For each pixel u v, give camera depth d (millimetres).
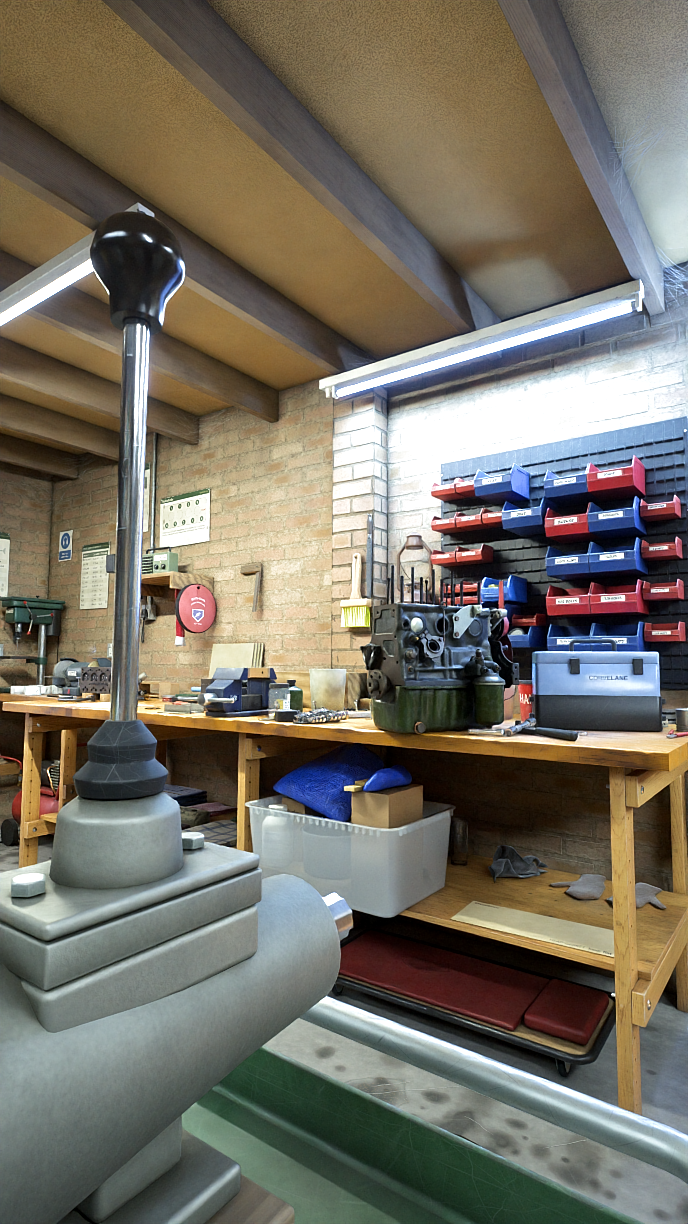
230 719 2181
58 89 1602
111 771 257
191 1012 249
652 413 2298
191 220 2073
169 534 3791
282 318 2478
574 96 1459
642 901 1949
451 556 2573
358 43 1479
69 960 214
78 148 1786
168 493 3835
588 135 1544
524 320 2305
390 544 2900
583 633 2363
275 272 2346
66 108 1657
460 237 2148
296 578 3208
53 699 3473
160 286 283
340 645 2887
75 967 215
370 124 1701
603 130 1669
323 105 1644
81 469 4391
